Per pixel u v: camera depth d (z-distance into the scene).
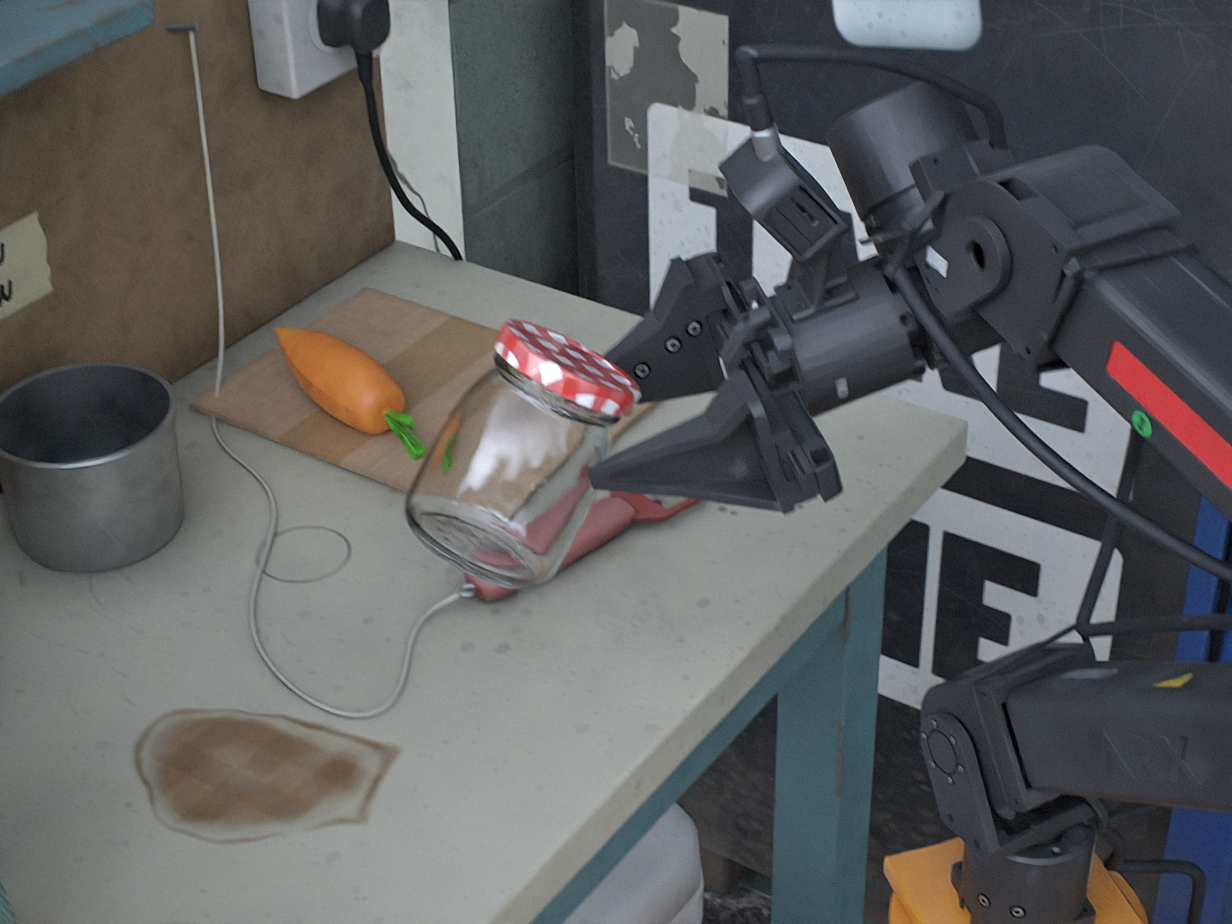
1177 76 1.326
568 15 1.679
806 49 0.833
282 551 1.147
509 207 1.692
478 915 0.919
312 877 0.940
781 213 0.854
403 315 1.348
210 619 1.098
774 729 1.838
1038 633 1.613
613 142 1.620
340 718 1.030
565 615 1.094
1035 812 1.002
